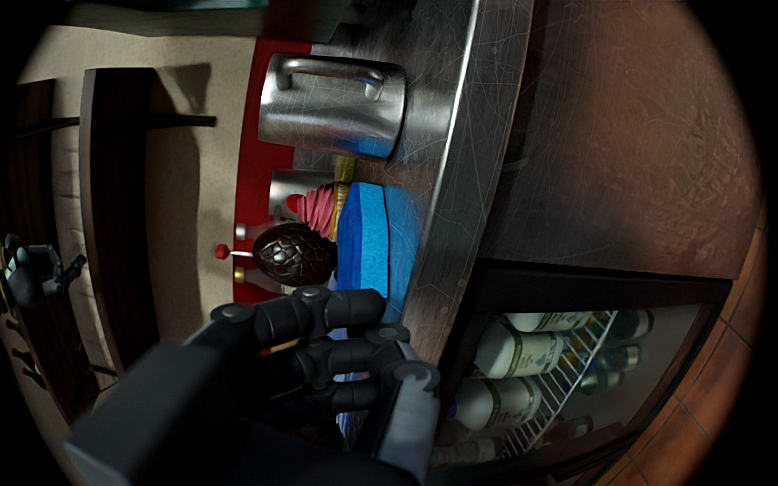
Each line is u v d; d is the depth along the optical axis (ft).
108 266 1.806
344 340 0.506
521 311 0.967
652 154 0.839
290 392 0.495
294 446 0.205
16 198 1.547
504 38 0.557
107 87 1.415
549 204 0.836
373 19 1.504
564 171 0.805
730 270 1.310
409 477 0.220
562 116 0.743
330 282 1.388
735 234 1.180
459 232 0.706
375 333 0.513
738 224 1.156
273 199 1.842
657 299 1.138
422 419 0.337
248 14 1.201
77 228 2.324
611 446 1.798
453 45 0.605
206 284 2.789
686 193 0.942
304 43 2.184
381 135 0.889
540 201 0.827
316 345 0.486
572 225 0.878
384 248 0.898
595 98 0.736
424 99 0.746
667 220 0.967
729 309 1.706
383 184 1.021
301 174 1.894
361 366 0.492
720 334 1.758
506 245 0.861
